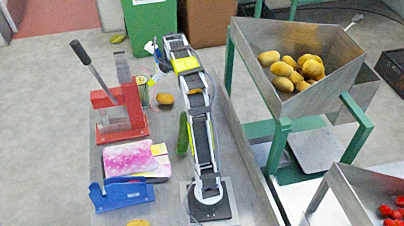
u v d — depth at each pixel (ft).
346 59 4.001
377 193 3.117
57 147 7.634
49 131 7.972
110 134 4.449
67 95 8.831
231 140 4.392
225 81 5.067
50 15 11.682
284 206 3.383
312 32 4.146
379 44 10.157
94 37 10.687
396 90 8.652
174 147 4.329
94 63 9.756
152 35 9.346
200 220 3.534
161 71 3.995
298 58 4.477
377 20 11.085
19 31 11.011
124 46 10.316
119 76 3.801
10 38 10.639
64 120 8.211
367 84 4.037
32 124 8.138
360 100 4.256
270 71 4.065
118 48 10.250
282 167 5.467
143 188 3.665
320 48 4.297
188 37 9.898
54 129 8.013
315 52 4.356
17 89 9.031
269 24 4.176
